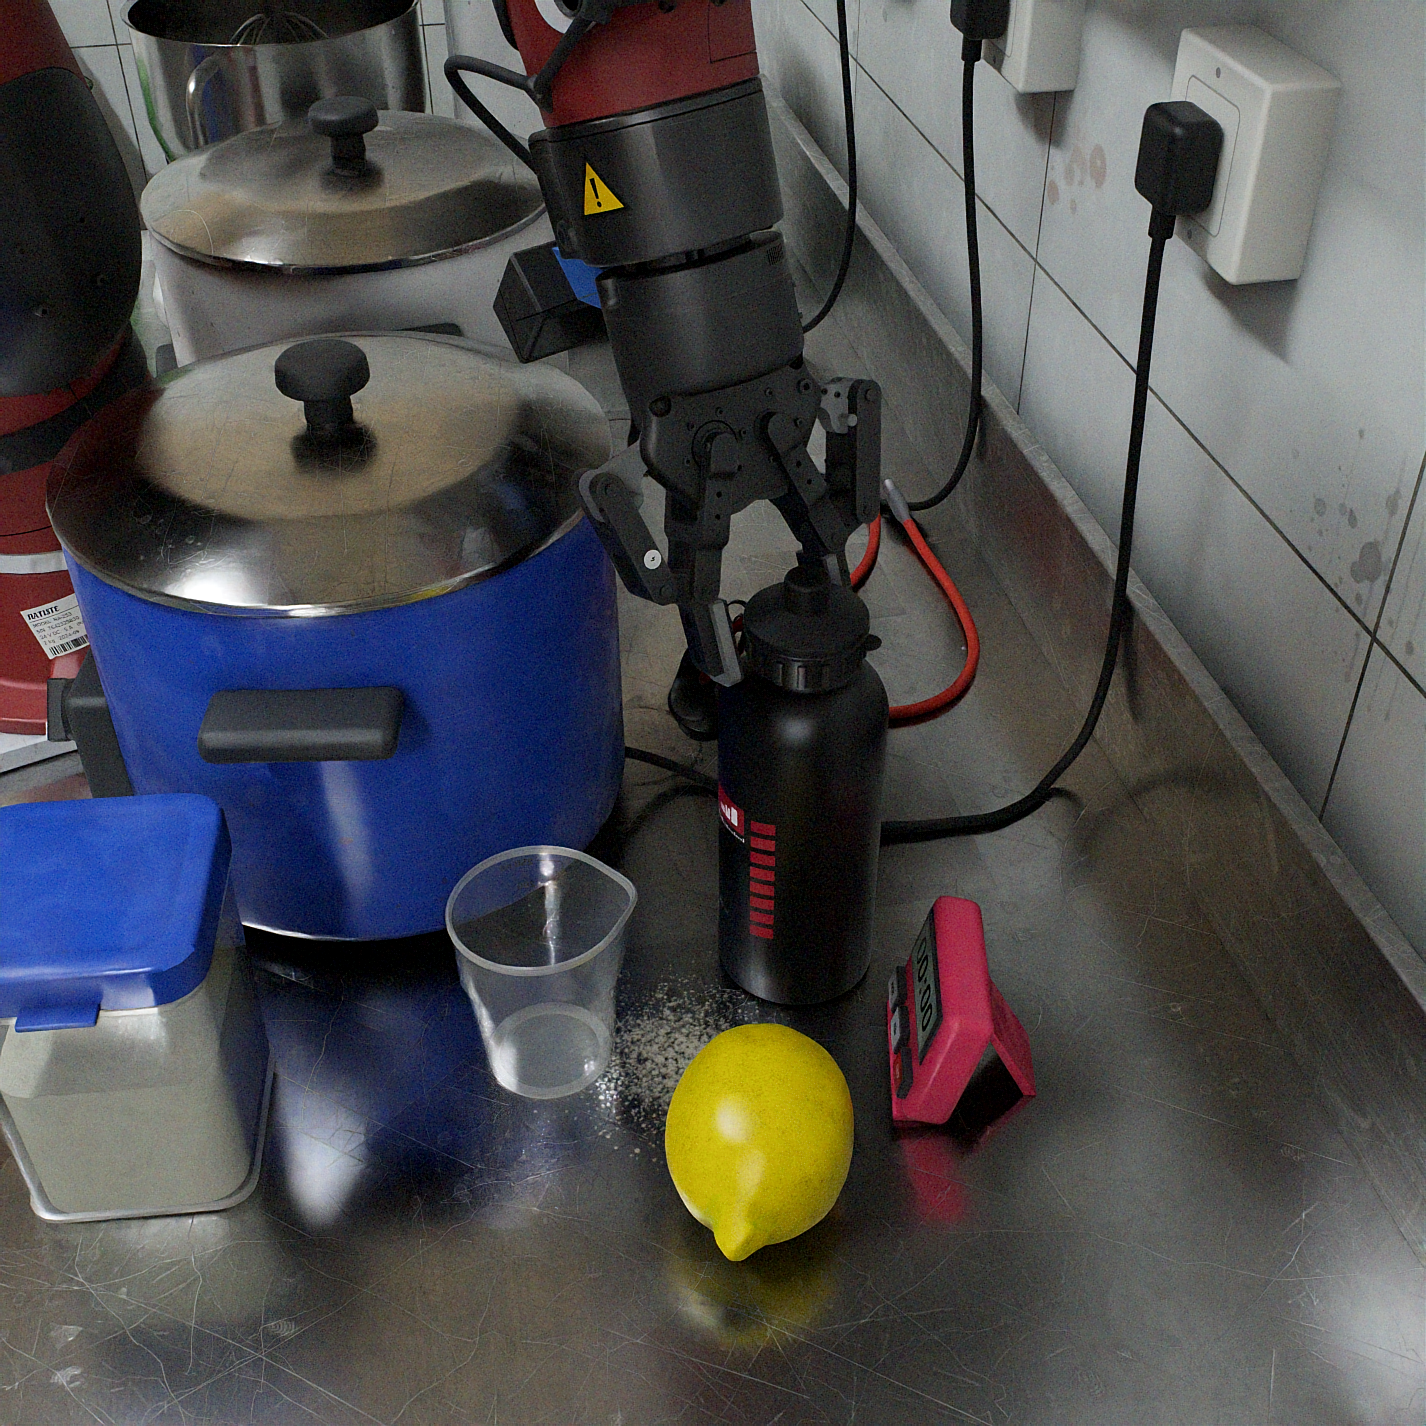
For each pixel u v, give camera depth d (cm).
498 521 70.0
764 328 63.0
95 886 62.7
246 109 121.2
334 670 68.5
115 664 72.6
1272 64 68.2
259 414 75.0
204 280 95.7
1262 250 70.4
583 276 70.6
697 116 59.2
